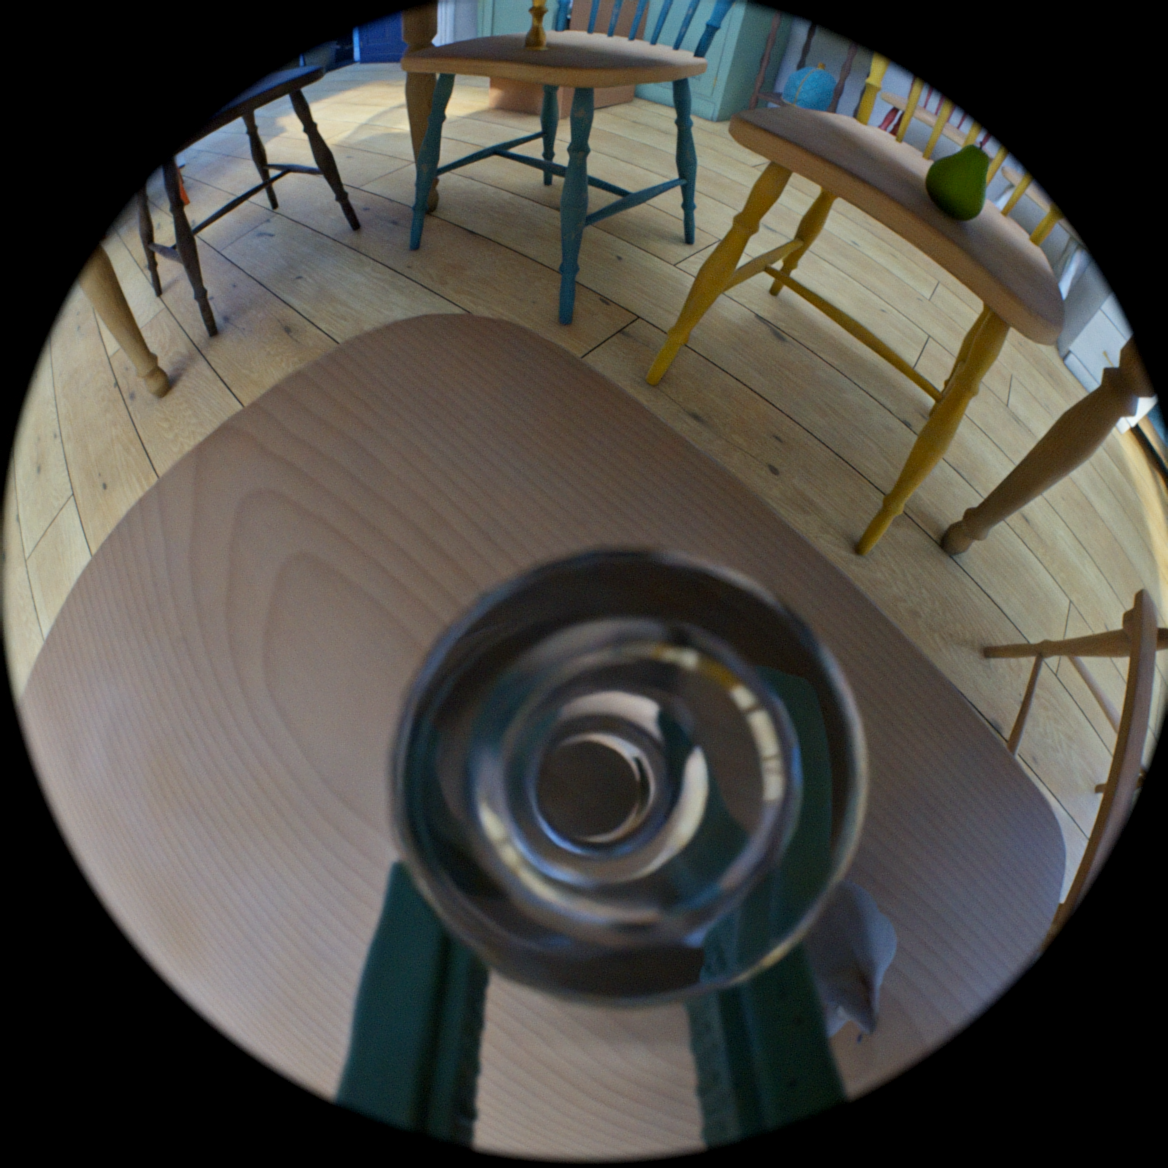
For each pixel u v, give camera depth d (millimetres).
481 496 163
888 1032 102
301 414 168
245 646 140
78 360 744
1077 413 400
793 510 715
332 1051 92
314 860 122
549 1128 90
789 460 750
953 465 801
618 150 1167
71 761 109
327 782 131
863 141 432
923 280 1083
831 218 1141
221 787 124
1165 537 897
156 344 761
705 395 781
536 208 975
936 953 114
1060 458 446
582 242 926
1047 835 128
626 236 950
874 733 143
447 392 176
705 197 1077
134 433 671
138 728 123
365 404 172
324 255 875
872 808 134
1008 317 316
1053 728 618
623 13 964
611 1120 93
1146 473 1004
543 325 811
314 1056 90
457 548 157
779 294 923
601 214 693
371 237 904
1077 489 857
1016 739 477
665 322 842
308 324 785
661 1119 93
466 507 162
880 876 126
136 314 804
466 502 162
